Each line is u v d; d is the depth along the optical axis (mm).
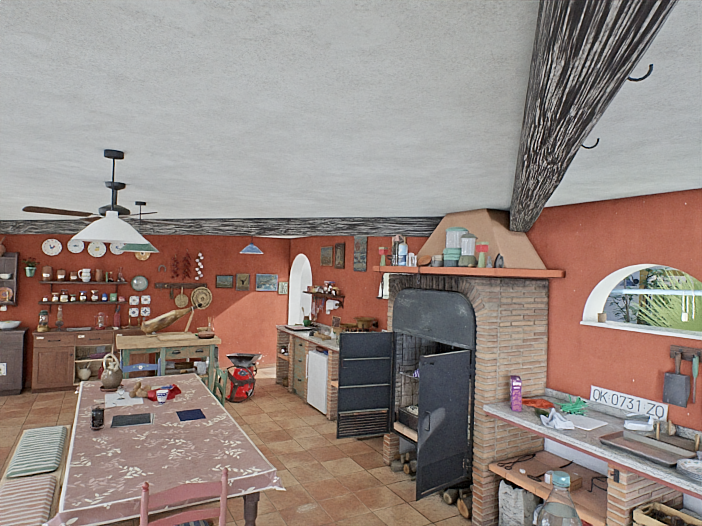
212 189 3265
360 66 1213
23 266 6572
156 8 966
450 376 3224
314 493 3757
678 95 1342
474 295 3387
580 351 3332
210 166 2503
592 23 622
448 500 3641
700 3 891
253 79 1319
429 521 3389
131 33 1075
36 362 6302
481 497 3262
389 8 940
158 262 7438
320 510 3496
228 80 1331
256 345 8241
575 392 3357
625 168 2261
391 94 1400
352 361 4139
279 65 1222
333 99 1456
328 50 1130
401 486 3925
